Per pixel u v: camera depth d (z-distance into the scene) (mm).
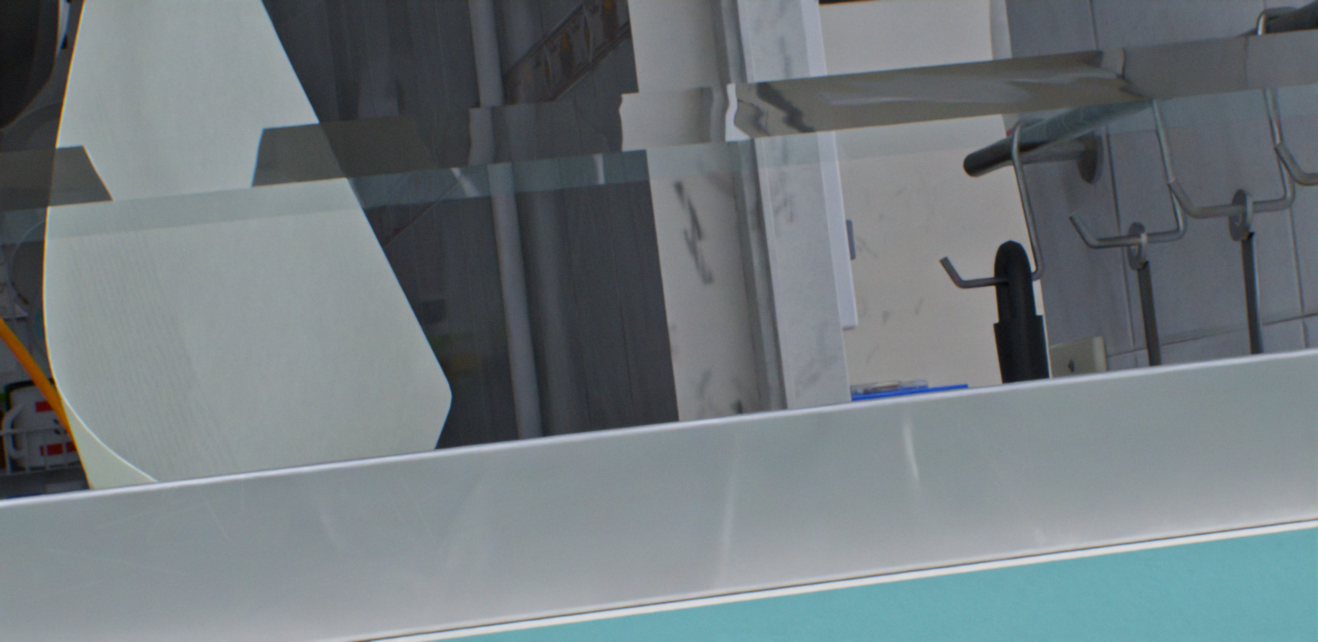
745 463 577
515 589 567
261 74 861
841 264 3097
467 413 3585
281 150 869
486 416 3453
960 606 553
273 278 860
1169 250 1446
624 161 2593
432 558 564
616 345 2712
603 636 540
